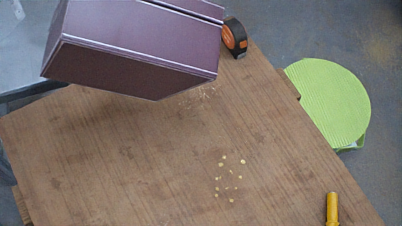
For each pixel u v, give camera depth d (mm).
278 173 818
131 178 803
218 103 883
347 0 2017
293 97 896
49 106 866
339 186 809
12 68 982
